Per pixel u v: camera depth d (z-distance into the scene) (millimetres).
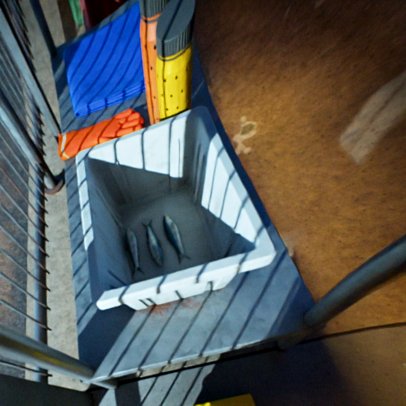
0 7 969
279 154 1003
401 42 1032
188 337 560
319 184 912
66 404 614
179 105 698
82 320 636
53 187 1206
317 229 847
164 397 744
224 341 541
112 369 570
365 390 654
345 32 1117
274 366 714
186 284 438
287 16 1233
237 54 1261
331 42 1122
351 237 812
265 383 702
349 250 797
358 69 1045
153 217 707
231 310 564
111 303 451
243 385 712
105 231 588
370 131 943
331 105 1024
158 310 602
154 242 652
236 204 476
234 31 1309
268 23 1257
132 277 646
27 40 1465
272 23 1249
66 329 905
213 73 1269
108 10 1374
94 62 1045
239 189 475
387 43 1047
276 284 565
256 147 1044
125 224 719
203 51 1334
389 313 711
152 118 843
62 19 1693
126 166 655
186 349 551
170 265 635
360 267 356
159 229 686
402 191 838
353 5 1143
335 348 700
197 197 677
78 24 1652
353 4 1145
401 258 311
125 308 623
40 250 895
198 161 628
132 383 780
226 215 527
